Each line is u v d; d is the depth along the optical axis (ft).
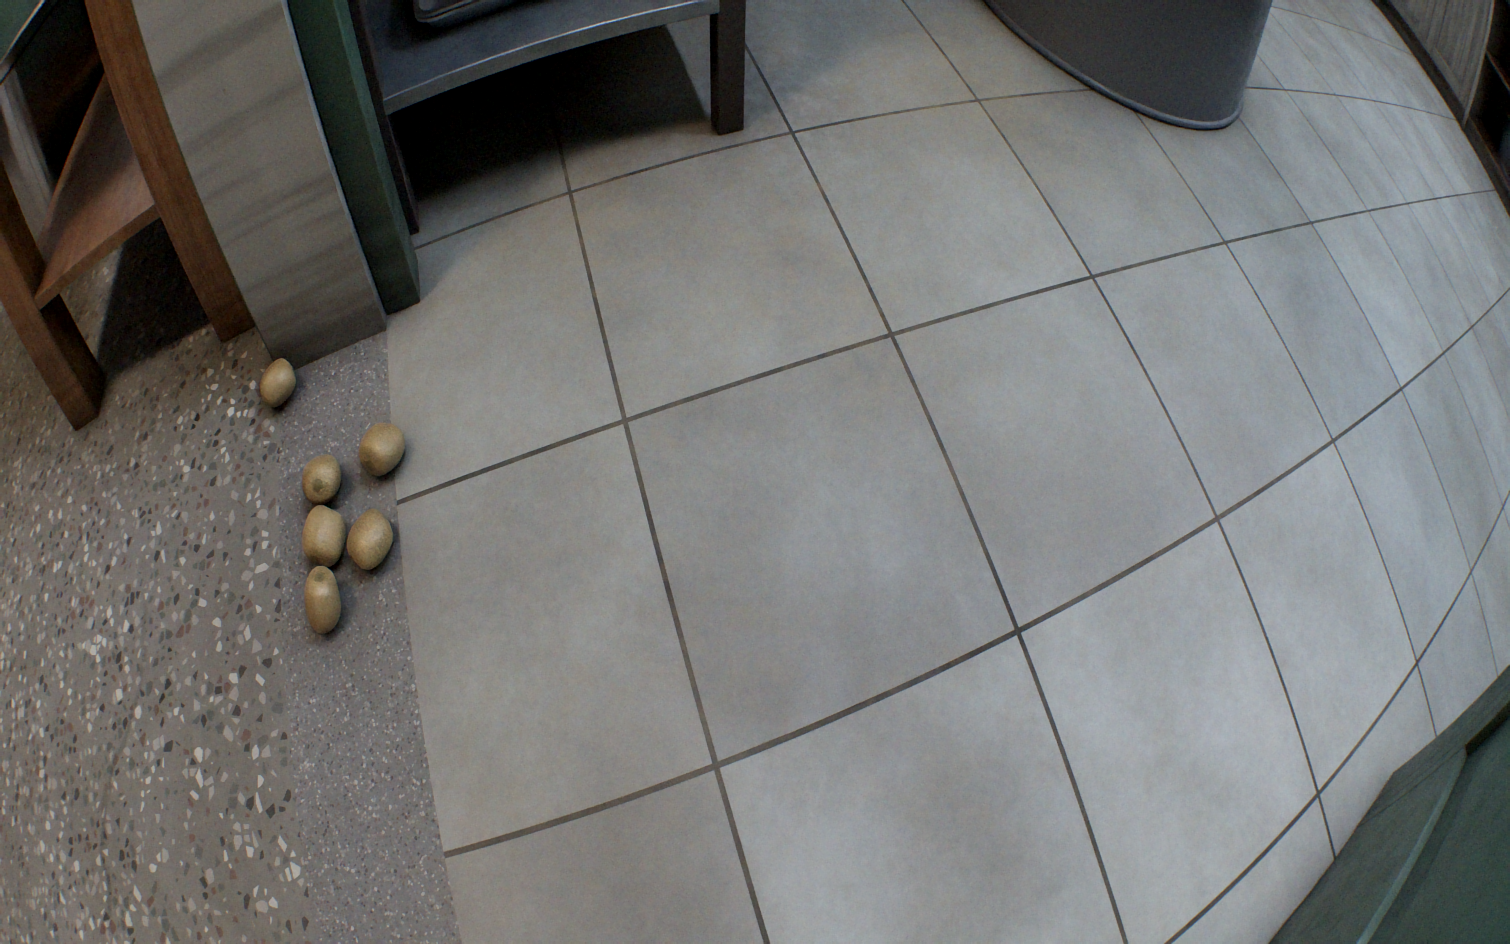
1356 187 3.567
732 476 2.548
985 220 3.081
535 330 2.805
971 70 3.570
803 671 2.272
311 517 2.315
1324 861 1.886
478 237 3.020
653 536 2.455
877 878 2.010
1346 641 2.245
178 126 1.813
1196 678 2.227
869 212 3.076
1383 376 2.845
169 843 1.919
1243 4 2.900
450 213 3.089
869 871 2.019
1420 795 1.452
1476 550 2.386
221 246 2.210
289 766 2.089
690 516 2.486
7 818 1.781
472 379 2.713
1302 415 2.705
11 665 2.099
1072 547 2.441
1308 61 4.283
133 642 2.222
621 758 2.157
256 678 2.206
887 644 2.306
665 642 2.308
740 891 1.999
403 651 2.274
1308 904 1.736
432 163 3.241
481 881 1.987
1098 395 2.708
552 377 2.714
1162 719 2.174
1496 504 2.510
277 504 2.489
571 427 2.625
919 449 2.596
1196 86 3.330
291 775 2.077
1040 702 2.218
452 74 2.598
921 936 1.934
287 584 2.357
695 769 2.146
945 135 3.318
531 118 3.352
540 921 1.947
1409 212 3.589
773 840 2.061
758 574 2.403
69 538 2.397
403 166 2.839
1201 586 2.370
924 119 3.363
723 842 2.058
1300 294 3.034
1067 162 3.289
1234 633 2.289
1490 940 0.468
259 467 2.555
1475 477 2.589
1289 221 3.280
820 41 3.622
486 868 2.004
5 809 1.796
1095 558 2.423
